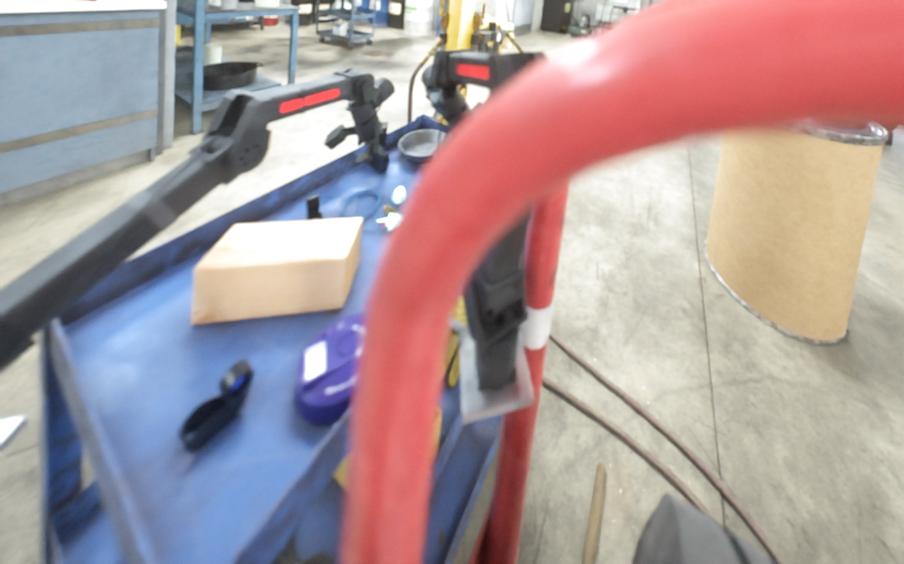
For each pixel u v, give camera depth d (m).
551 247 0.475
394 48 5.082
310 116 2.666
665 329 1.283
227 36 4.747
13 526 0.715
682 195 2.150
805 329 1.295
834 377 1.179
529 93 0.142
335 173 0.789
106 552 0.457
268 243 0.504
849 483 0.917
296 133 2.393
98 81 1.686
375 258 0.592
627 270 1.533
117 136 1.771
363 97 0.742
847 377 1.183
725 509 0.847
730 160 1.537
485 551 0.558
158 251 0.515
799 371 1.186
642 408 1.019
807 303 1.289
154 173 1.832
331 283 0.493
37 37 1.506
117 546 0.462
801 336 1.297
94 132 1.696
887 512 0.871
